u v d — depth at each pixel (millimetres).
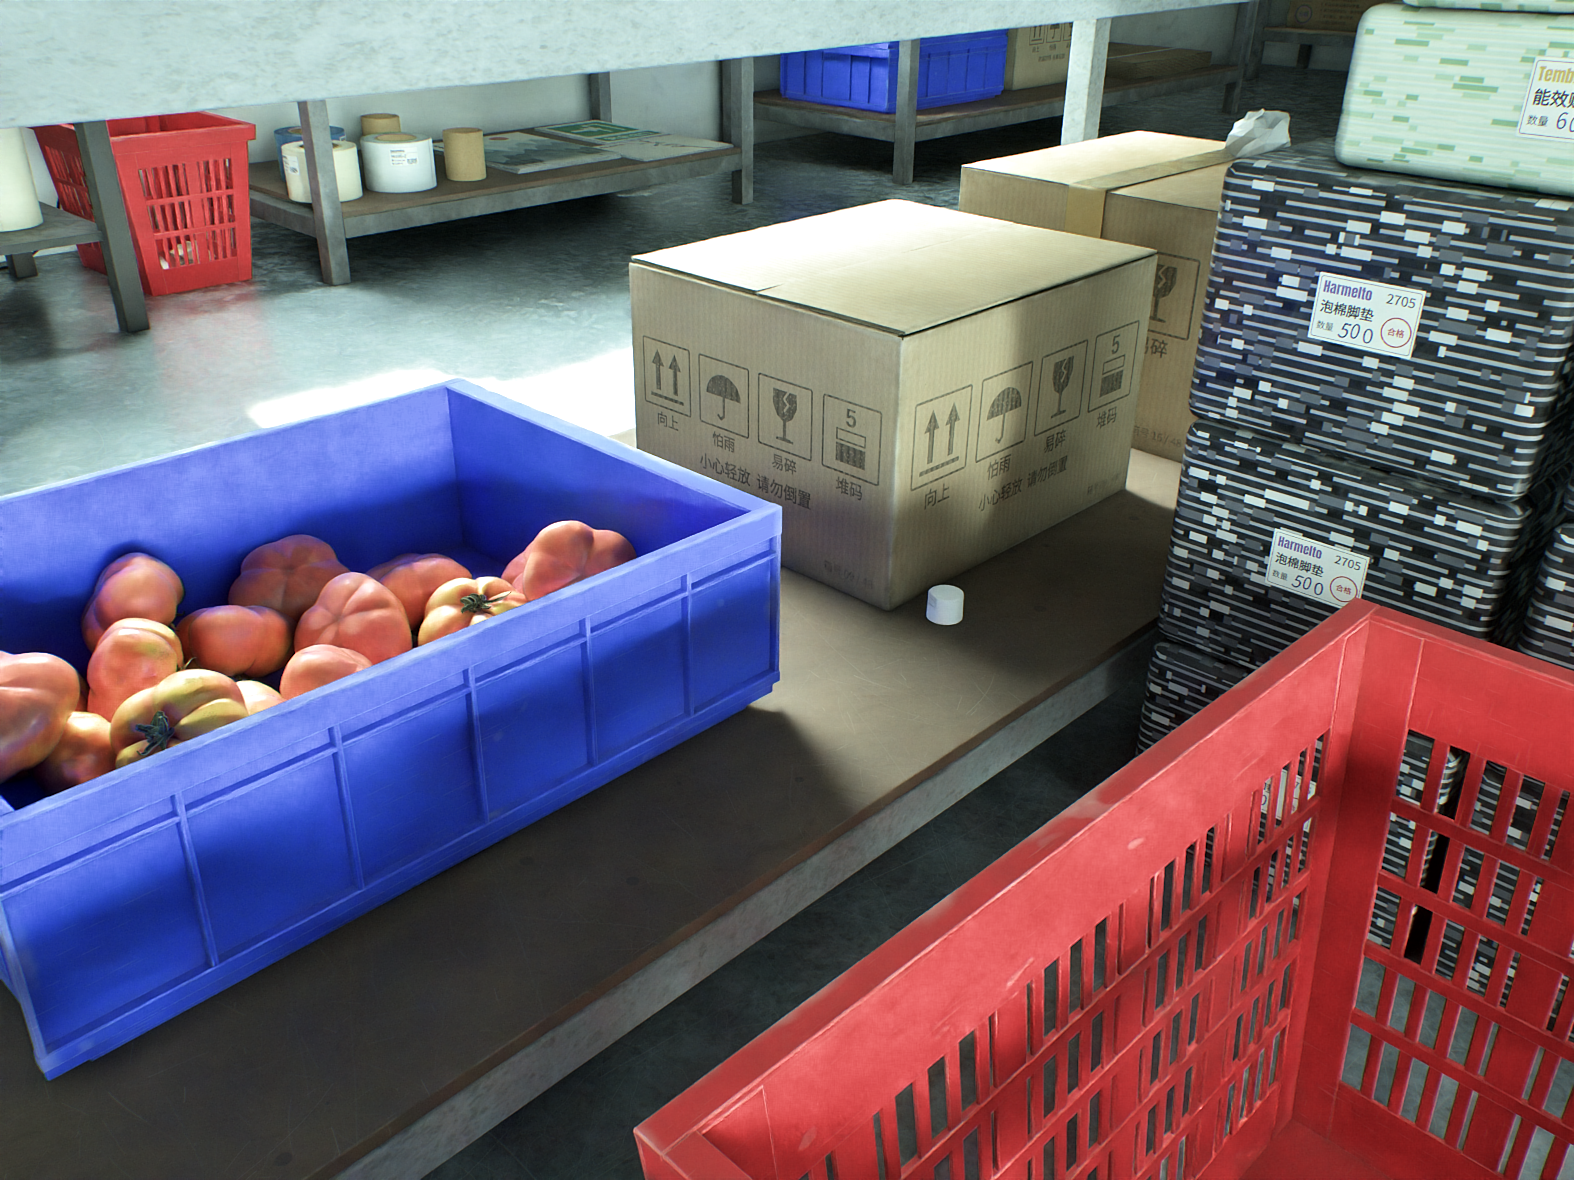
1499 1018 808
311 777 789
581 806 960
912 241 1384
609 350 2410
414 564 1135
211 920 772
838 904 1112
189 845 737
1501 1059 814
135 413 2095
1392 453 934
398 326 2519
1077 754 1308
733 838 930
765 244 1361
